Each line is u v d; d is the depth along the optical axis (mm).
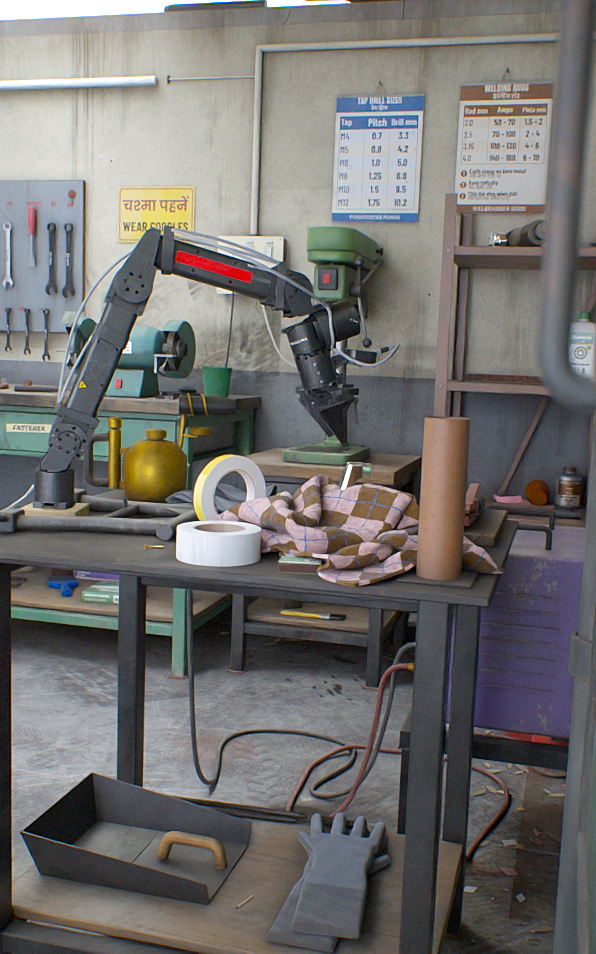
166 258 1513
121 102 3573
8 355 3811
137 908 1473
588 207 3222
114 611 3145
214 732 2641
